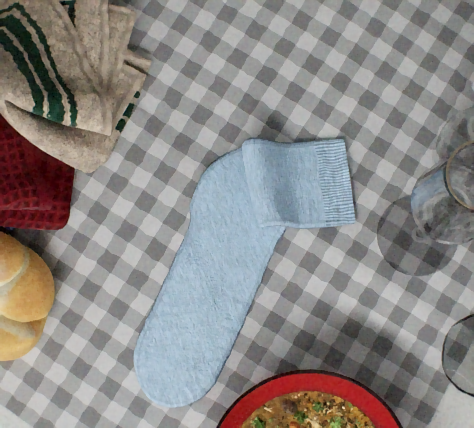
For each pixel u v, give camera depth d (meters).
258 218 0.913
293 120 0.960
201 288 0.926
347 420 0.885
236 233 0.936
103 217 0.944
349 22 0.976
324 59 0.970
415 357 0.926
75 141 0.921
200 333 0.922
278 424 0.884
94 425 0.914
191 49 0.970
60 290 0.933
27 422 0.914
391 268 0.939
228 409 0.865
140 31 0.973
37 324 0.908
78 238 0.941
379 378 0.923
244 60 0.969
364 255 0.940
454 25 0.976
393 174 0.953
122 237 0.941
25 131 0.893
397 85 0.966
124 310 0.931
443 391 0.922
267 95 0.964
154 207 0.946
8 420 0.915
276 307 0.932
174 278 0.929
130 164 0.952
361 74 0.968
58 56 0.928
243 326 0.929
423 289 0.936
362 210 0.947
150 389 0.914
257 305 0.932
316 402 0.886
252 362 0.924
